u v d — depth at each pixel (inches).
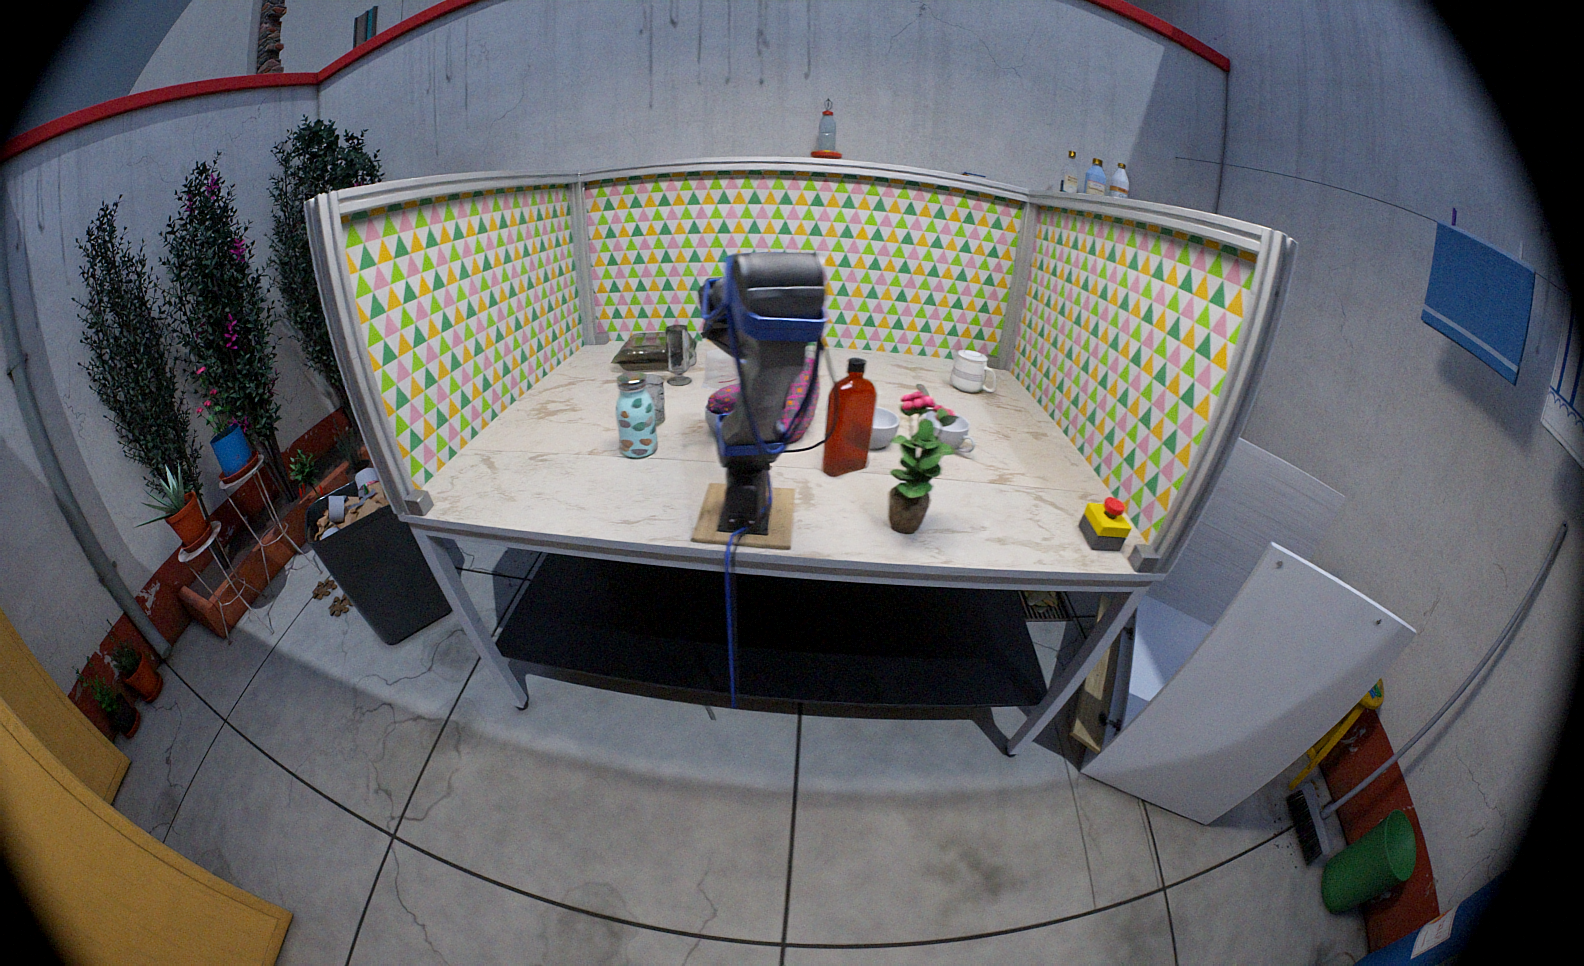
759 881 33.44
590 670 41.50
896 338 56.92
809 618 47.48
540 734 44.21
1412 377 18.52
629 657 43.01
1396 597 21.69
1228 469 35.87
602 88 57.87
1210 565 40.84
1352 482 31.55
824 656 43.64
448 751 40.70
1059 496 32.74
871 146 61.66
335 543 40.27
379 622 47.99
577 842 35.19
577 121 61.39
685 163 45.64
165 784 21.57
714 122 61.45
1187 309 22.57
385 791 35.04
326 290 19.67
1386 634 13.13
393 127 58.38
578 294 55.87
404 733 41.27
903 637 45.31
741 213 49.97
